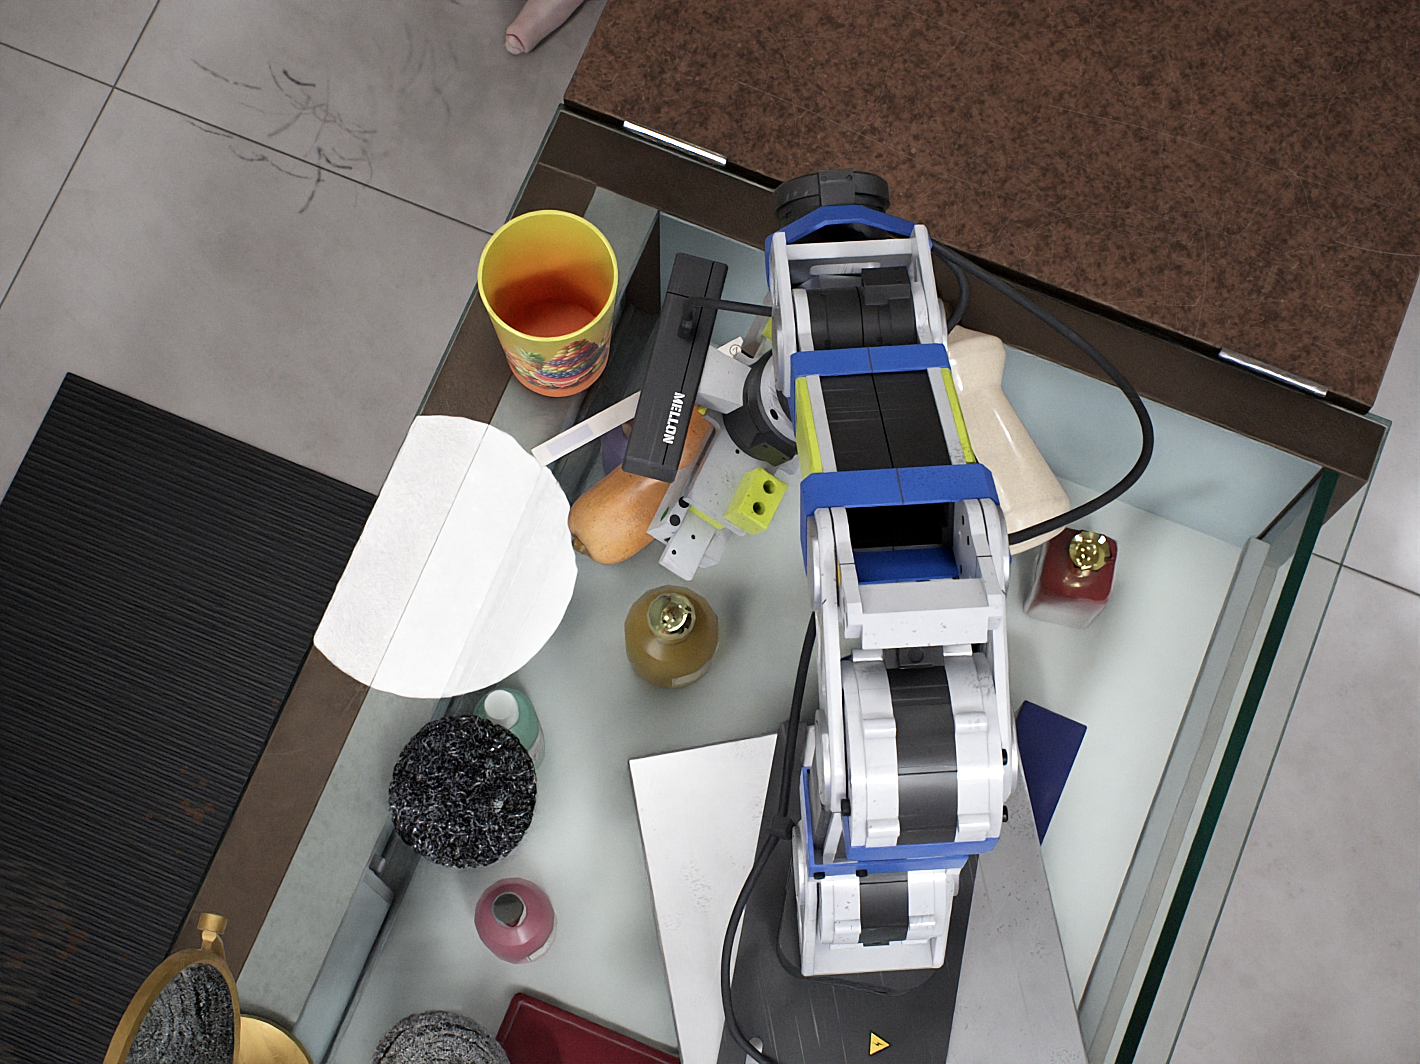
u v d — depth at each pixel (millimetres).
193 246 2419
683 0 1540
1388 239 1502
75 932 2234
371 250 2420
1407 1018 2231
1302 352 1482
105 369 2384
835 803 1003
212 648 2306
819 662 1031
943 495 1010
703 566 1344
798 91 1524
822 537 989
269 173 2441
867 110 1521
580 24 2489
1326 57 1535
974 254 1497
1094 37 1537
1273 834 2275
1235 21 1541
